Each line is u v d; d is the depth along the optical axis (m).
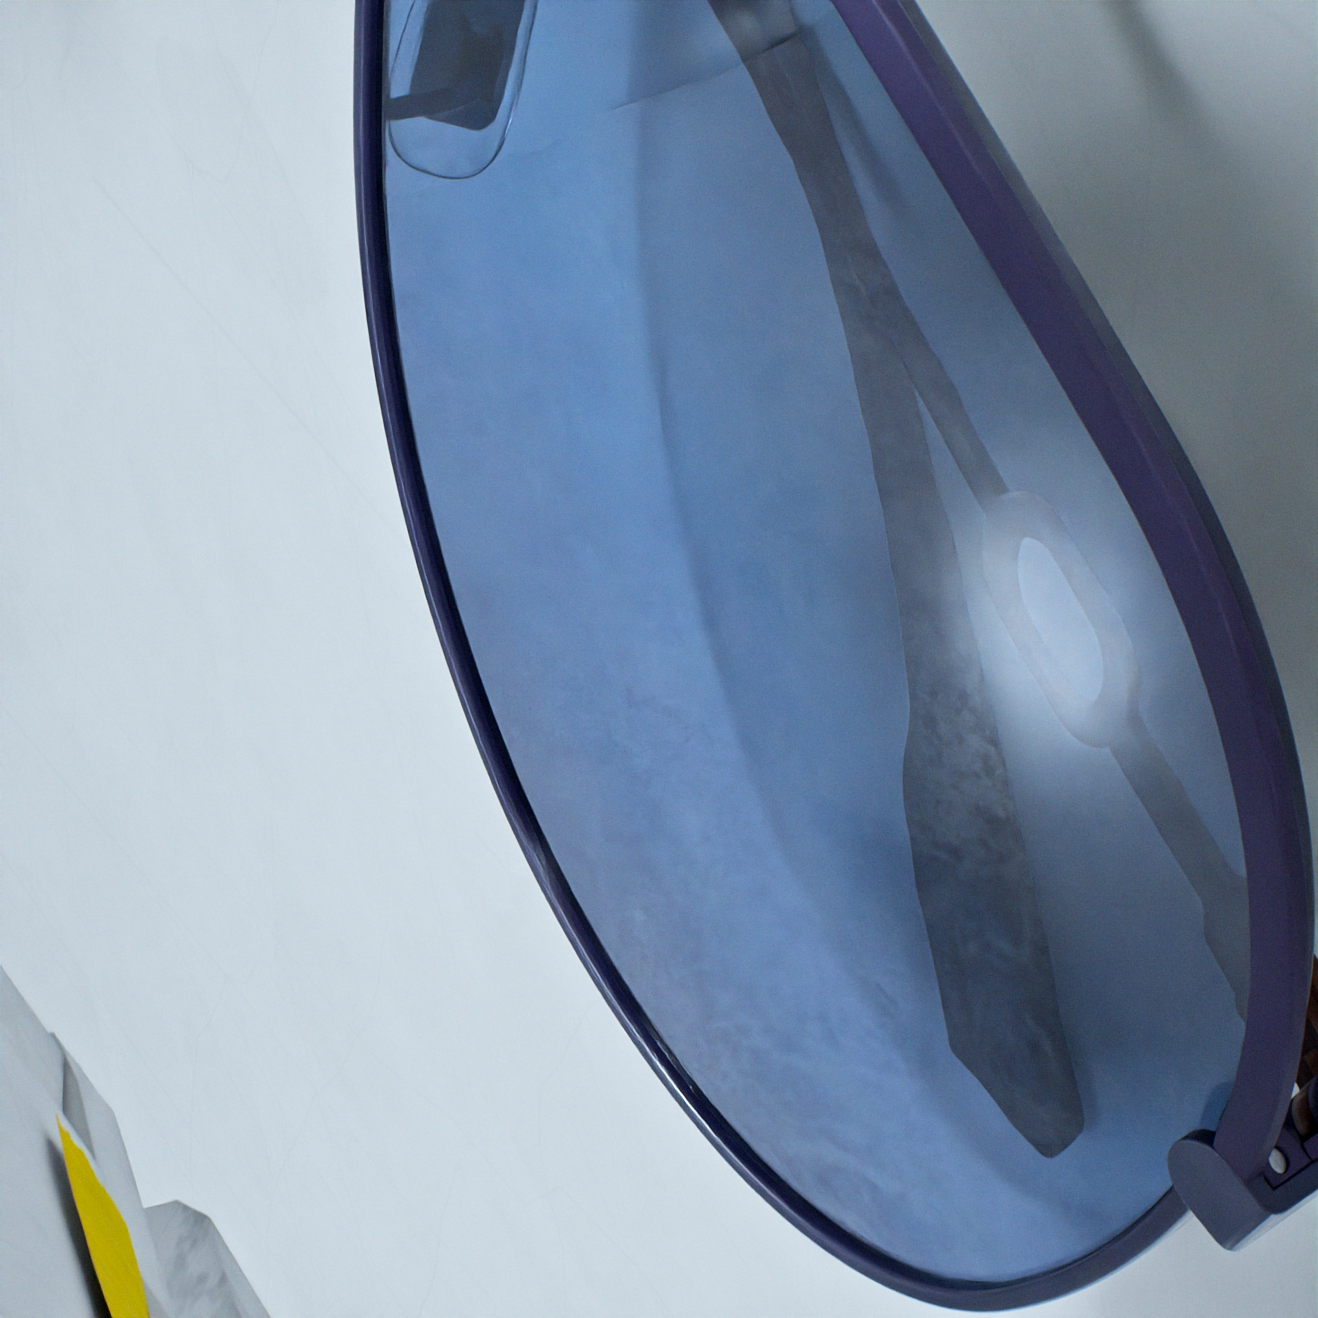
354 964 0.277
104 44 0.260
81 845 0.322
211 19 0.244
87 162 0.270
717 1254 0.241
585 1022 0.246
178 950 0.310
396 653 0.252
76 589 0.302
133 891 0.315
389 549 0.247
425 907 0.262
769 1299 0.236
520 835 0.196
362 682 0.259
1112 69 0.165
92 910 0.326
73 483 0.294
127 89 0.259
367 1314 0.300
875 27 0.148
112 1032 0.332
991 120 0.174
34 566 0.309
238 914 0.295
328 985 0.283
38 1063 0.099
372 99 0.181
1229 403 0.166
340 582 0.256
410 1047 0.273
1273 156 0.158
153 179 0.261
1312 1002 0.165
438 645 0.246
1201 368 0.167
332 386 0.247
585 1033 0.247
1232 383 0.165
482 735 0.195
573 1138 0.254
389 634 0.252
